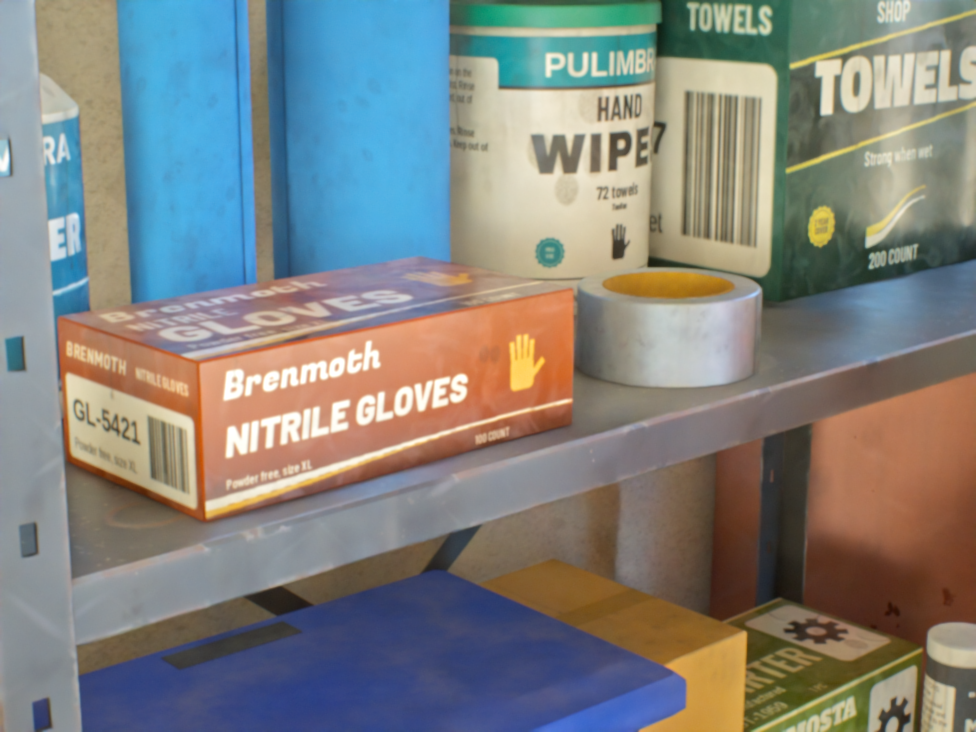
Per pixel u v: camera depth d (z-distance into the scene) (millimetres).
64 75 1359
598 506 1872
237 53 1005
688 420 961
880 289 1276
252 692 1133
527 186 1166
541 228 1172
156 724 1087
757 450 1949
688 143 1270
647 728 1247
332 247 1079
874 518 1843
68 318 846
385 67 1054
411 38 1058
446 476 846
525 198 1168
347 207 1071
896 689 1518
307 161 1073
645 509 1929
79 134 934
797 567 1767
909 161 1305
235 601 1558
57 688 711
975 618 1769
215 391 771
